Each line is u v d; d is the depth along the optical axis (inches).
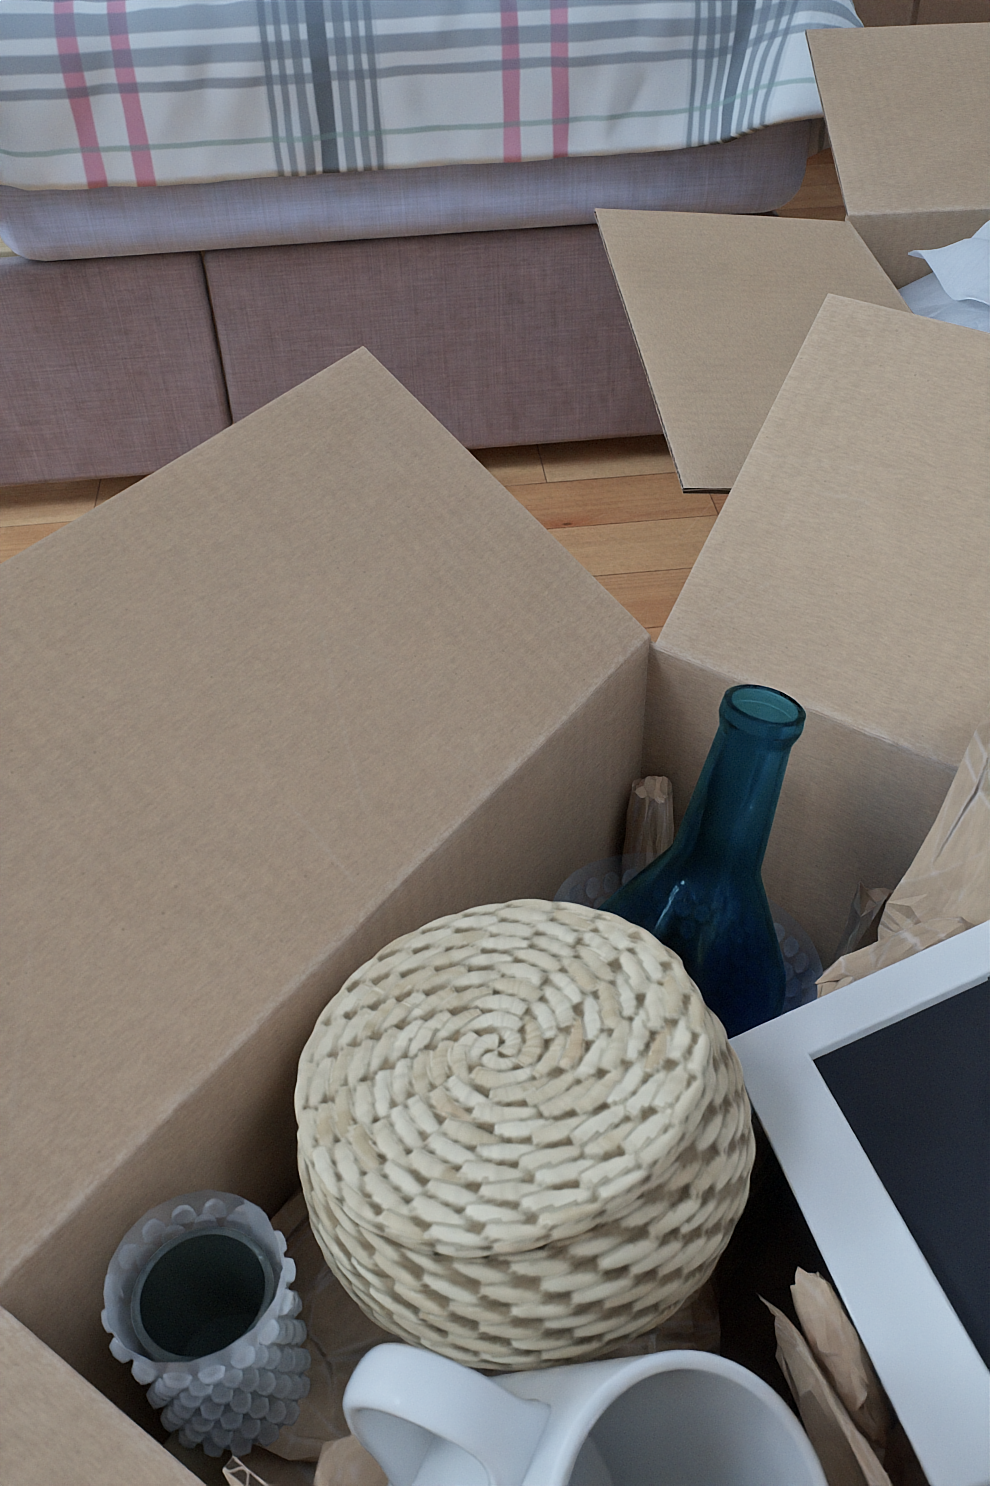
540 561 21.31
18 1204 14.18
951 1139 14.83
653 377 27.13
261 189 42.51
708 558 21.68
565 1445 11.12
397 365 48.10
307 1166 15.22
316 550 19.58
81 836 16.24
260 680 18.23
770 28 40.13
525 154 41.93
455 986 16.01
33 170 40.82
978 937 17.33
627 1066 14.57
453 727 19.21
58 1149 14.59
